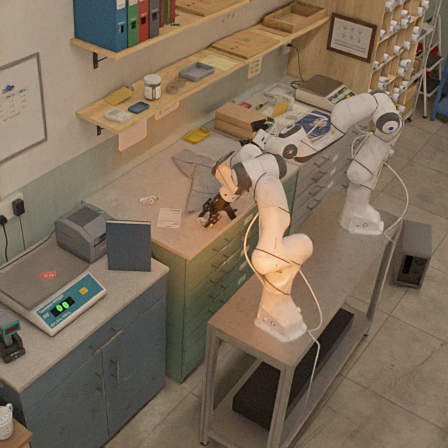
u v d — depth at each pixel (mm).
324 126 3861
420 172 5264
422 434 3255
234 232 3178
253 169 2458
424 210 4838
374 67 4090
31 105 2638
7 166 2679
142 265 2822
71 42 2683
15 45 2458
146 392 3211
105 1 2487
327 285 2859
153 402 3331
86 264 2694
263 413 3015
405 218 4742
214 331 2644
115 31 2531
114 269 2836
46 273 2634
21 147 2687
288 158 2763
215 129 3795
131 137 3304
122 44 2592
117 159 3288
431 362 3647
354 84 4199
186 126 3697
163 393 3380
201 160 3486
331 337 3423
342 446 3180
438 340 3787
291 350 2547
